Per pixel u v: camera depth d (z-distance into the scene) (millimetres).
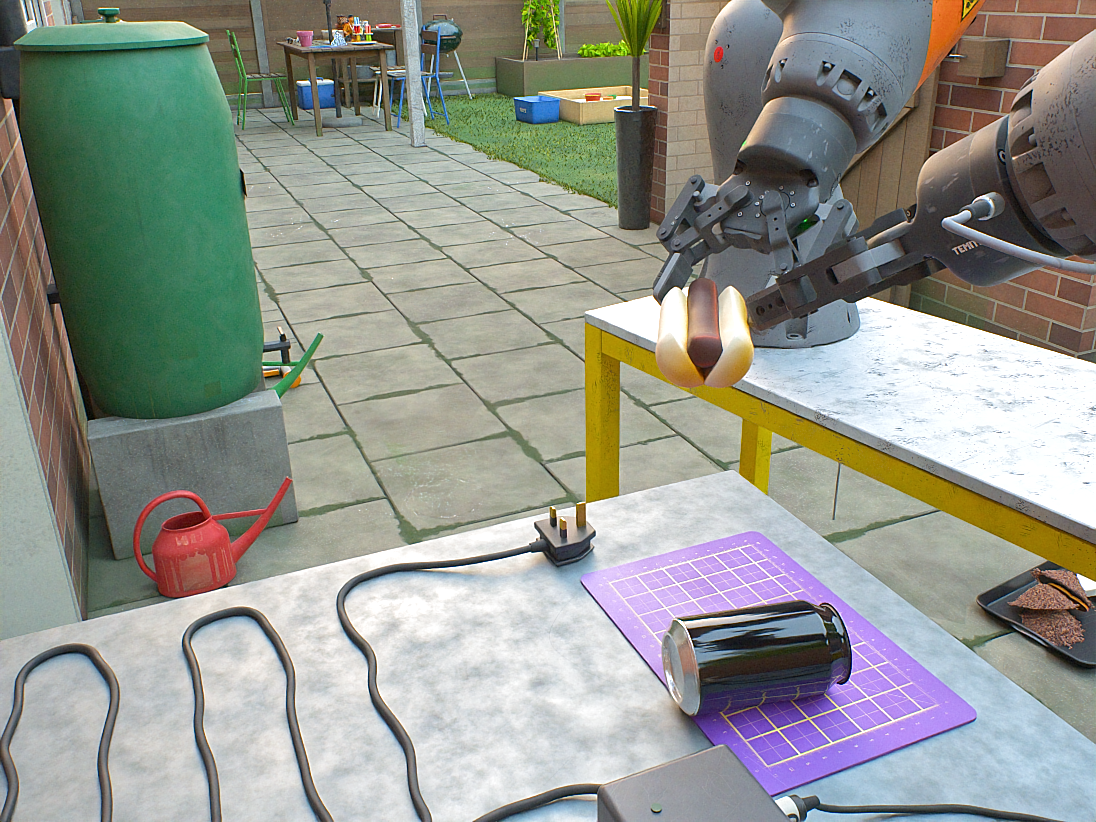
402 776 630
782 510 928
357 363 3539
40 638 772
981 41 3055
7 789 627
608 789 534
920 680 699
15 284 2030
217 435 2342
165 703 699
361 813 602
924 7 687
